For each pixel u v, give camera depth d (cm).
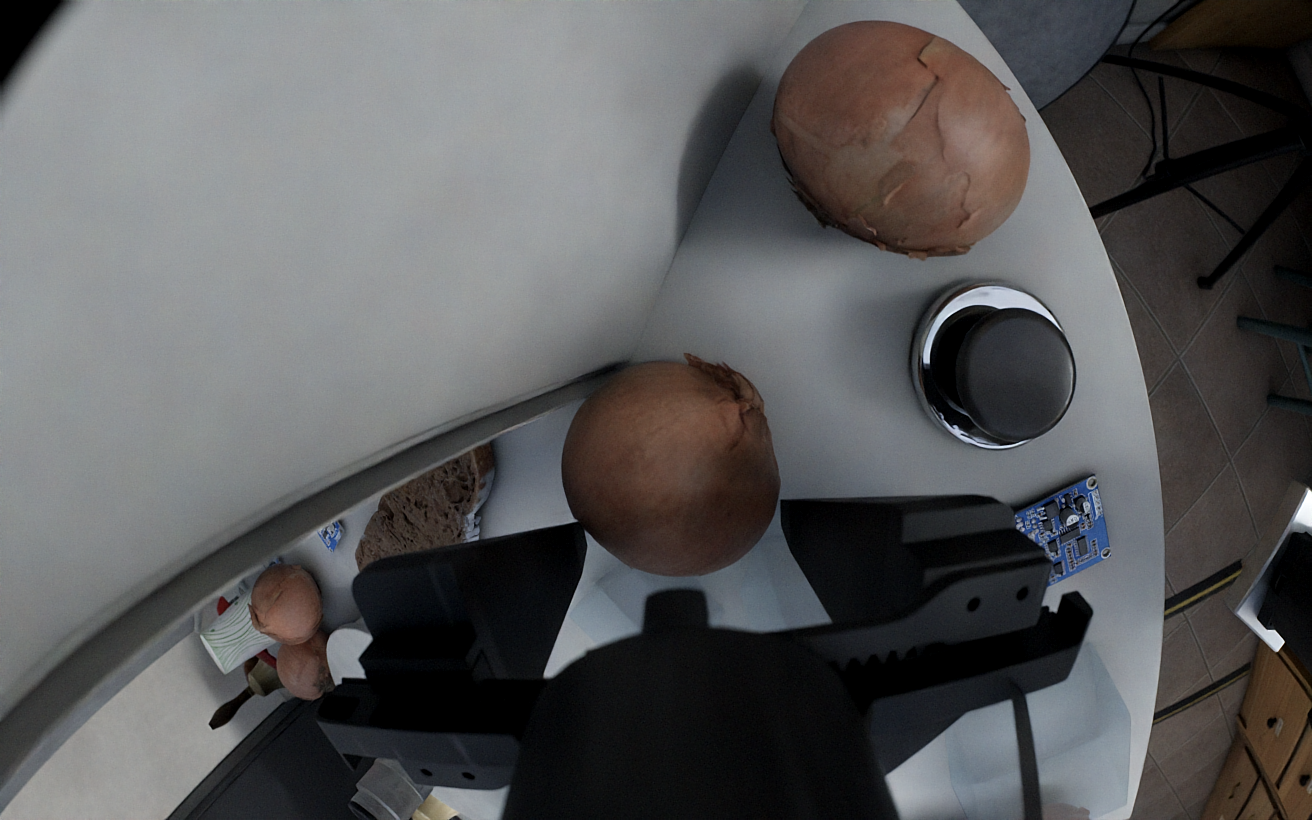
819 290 15.4
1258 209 31.2
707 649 5.8
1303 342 28.9
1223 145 16.9
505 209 7.0
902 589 8.5
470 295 7.7
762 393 17.8
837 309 15.6
